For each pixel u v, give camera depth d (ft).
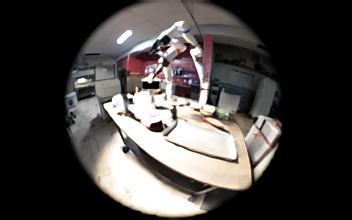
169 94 3.862
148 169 2.560
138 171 2.353
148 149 0.905
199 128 1.356
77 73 7.317
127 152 3.166
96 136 3.376
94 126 4.170
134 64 14.989
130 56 13.256
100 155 2.336
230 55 7.974
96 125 4.363
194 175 0.594
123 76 1.278
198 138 1.164
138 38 8.529
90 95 12.323
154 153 0.858
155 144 1.008
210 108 2.378
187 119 1.755
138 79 8.087
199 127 1.354
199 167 0.687
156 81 1.910
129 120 1.492
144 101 2.726
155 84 1.945
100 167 1.753
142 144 0.969
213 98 10.437
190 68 12.132
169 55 1.448
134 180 1.897
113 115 1.573
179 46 1.439
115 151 2.971
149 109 2.113
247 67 6.637
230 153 0.802
